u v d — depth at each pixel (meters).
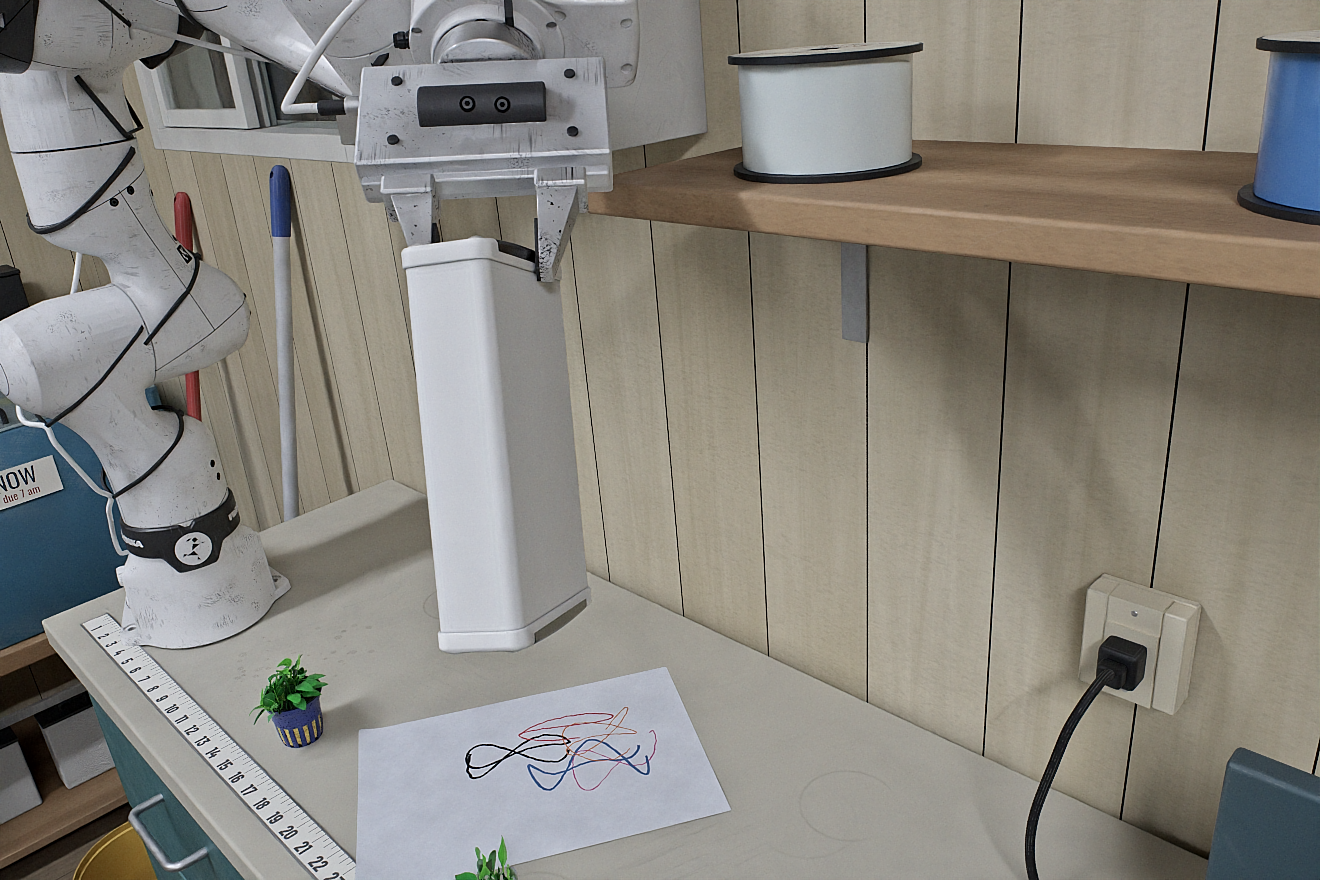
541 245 0.509
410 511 1.382
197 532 1.076
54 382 0.947
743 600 1.037
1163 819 0.769
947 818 0.796
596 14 0.564
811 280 0.840
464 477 0.460
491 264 0.459
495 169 0.532
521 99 0.529
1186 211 0.448
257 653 1.087
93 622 1.167
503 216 1.109
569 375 1.120
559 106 0.541
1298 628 0.650
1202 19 0.575
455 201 1.165
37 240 2.220
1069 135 0.651
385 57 0.637
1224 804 0.559
